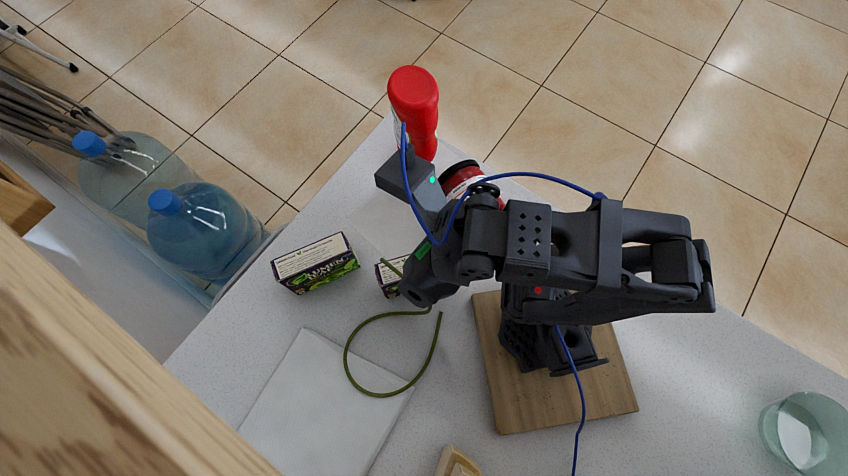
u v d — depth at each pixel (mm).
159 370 82
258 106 1701
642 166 1583
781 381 455
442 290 318
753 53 1780
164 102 1713
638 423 441
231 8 1906
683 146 1612
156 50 1817
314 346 466
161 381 78
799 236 1471
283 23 1869
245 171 1589
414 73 424
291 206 1534
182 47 1822
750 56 1774
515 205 259
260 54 1803
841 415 442
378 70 1764
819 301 1386
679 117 1662
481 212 259
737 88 1712
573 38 1820
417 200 306
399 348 472
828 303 1383
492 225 256
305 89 1731
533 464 428
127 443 62
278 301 493
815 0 1891
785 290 1400
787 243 1462
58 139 1310
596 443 435
